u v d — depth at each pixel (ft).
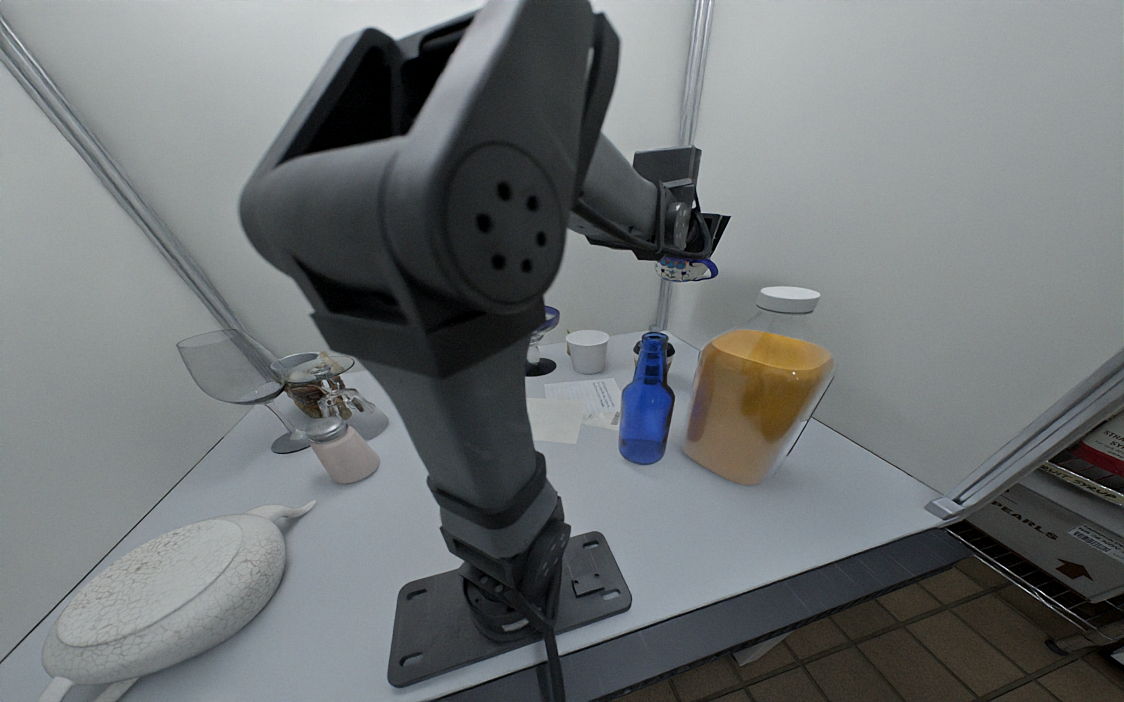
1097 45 0.716
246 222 0.343
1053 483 2.671
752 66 1.468
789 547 1.030
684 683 2.478
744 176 1.645
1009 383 0.960
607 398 1.832
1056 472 2.333
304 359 1.742
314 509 1.242
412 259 0.256
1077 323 0.826
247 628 0.894
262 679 0.795
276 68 1.379
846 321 1.350
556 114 0.318
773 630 0.845
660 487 1.263
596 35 0.346
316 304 0.377
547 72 0.292
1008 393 0.967
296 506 1.258
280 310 1.929
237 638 0.874
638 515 1.157
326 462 1.264
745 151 1.605
